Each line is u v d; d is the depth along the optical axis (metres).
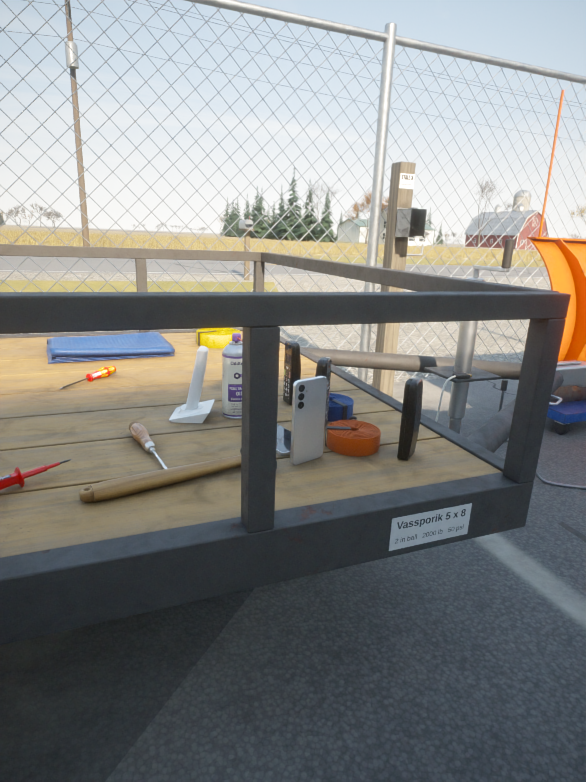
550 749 0.916
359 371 2.996
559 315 0.819
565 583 1.370
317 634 1.158
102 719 0.936
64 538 0.696
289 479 0.892
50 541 0.688
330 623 1.193
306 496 0.836
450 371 1.813
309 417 0.937
